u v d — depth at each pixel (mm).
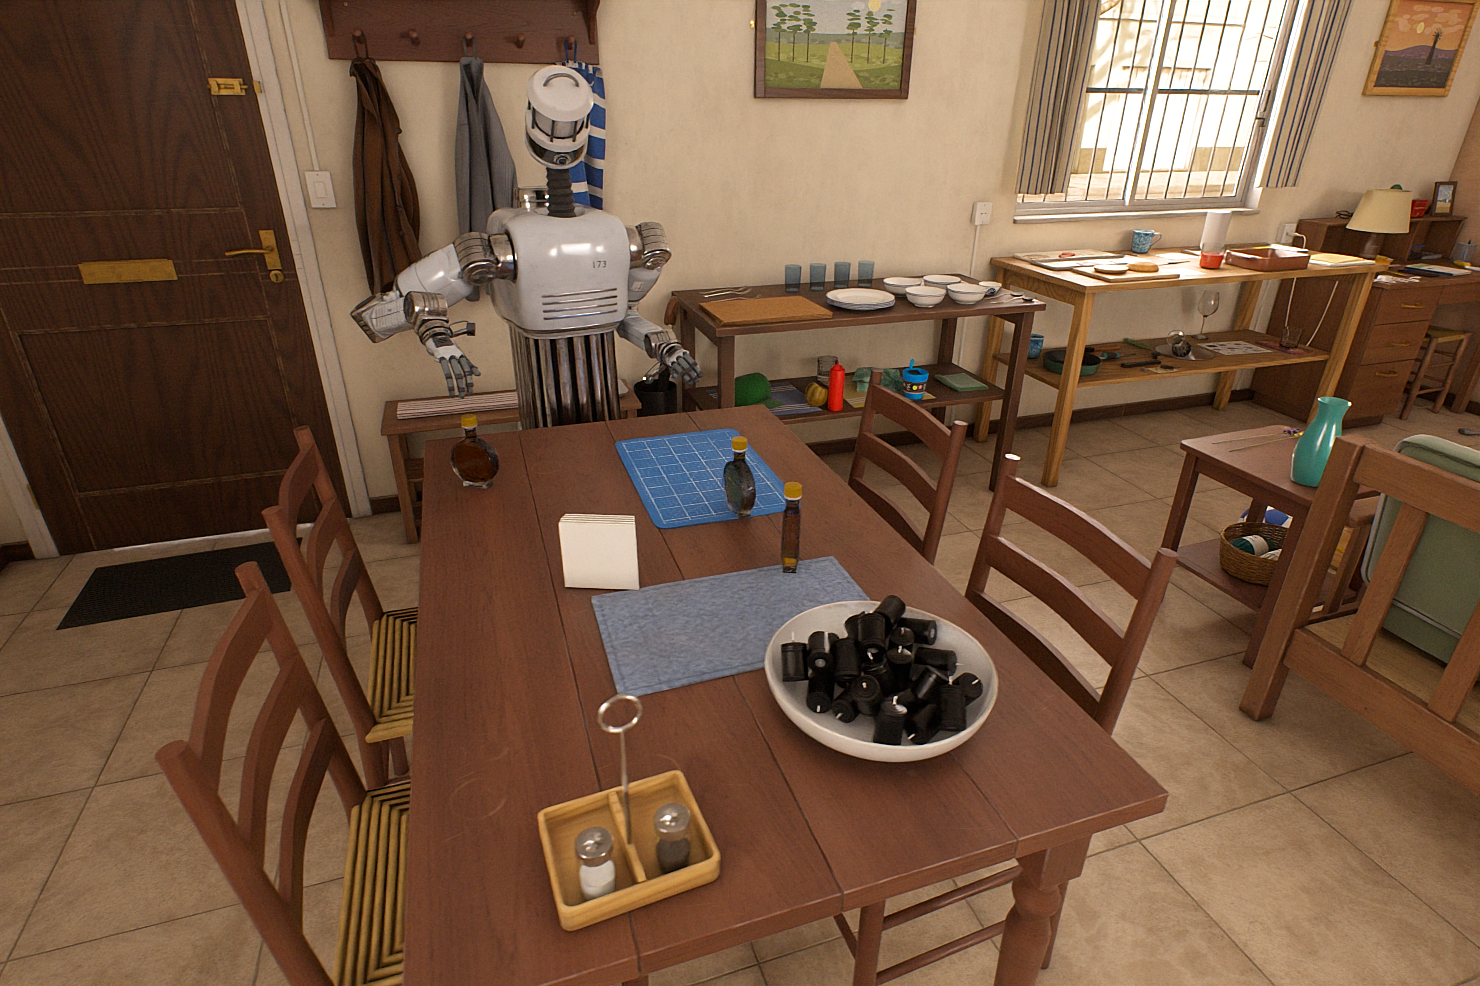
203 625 2480
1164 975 1514
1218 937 1584
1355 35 3686
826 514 1573
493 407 2900
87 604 2567
